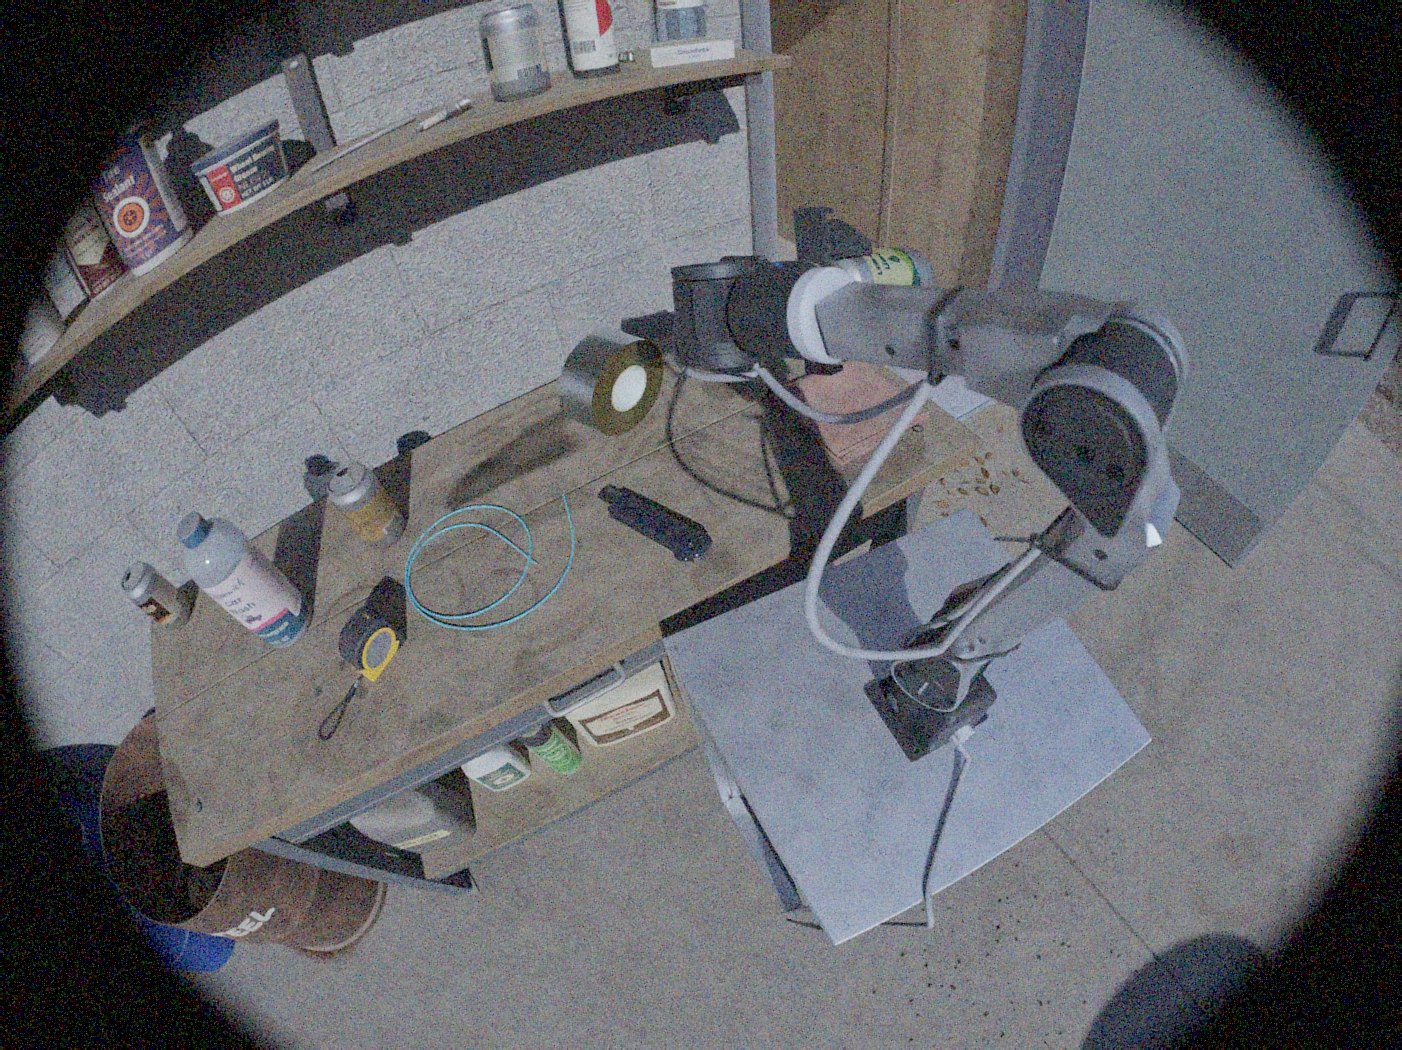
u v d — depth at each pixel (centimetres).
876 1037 94.6
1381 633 132.6
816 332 33.2
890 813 51.3
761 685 60.2
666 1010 102.1
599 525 76.5
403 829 90.5
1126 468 21.9
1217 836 109.5
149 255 40.2
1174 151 105.3
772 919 115.2
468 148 69.7
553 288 94.6
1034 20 112.5
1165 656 144.0
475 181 74.0
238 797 54.2
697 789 135.5
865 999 101.1
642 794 135.2
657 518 73.6
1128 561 27.0
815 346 33.6
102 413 58.1
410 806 92.0
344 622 69.4
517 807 111.5
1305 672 131.8
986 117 155.8
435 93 60.8
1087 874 111.9
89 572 69.1
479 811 110.8
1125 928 100.8
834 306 31.5
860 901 46.3
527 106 52.2
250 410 76.1
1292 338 106.1
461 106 52.8
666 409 88.6
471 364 95.9
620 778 115.1
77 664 75.0
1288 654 136.8
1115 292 148.7
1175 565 161.6
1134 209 126.9
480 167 72.8
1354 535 159.4
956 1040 91.2
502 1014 100.1
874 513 79.0
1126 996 89.0
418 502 80.9
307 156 56.8
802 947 110.5
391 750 59.1
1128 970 93.5
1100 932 101.8
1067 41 109.8
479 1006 101.0
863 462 80.4
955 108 163.0
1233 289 114.9
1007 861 117.6
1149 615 152.4
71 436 55.7
